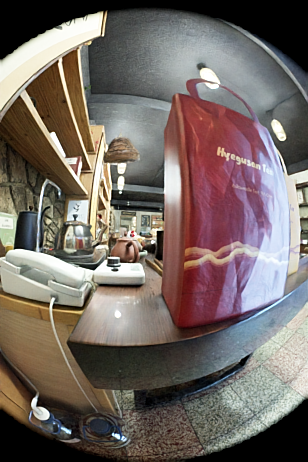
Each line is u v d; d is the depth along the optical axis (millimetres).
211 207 101
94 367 71
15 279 148
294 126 733
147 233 8282
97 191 1741
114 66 629
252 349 101
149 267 349
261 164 106
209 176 101
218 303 101
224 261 101
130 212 8413
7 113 149
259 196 105
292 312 122
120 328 98
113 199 6697
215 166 102
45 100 336
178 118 103
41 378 132
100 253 526
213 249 101
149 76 819
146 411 240
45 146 446
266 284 105
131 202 6901
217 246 101
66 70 269
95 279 195
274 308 105
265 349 480
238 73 469
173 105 111
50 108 413
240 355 97
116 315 119
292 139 1019
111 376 73
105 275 197
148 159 2948
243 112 1074
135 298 163
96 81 815
